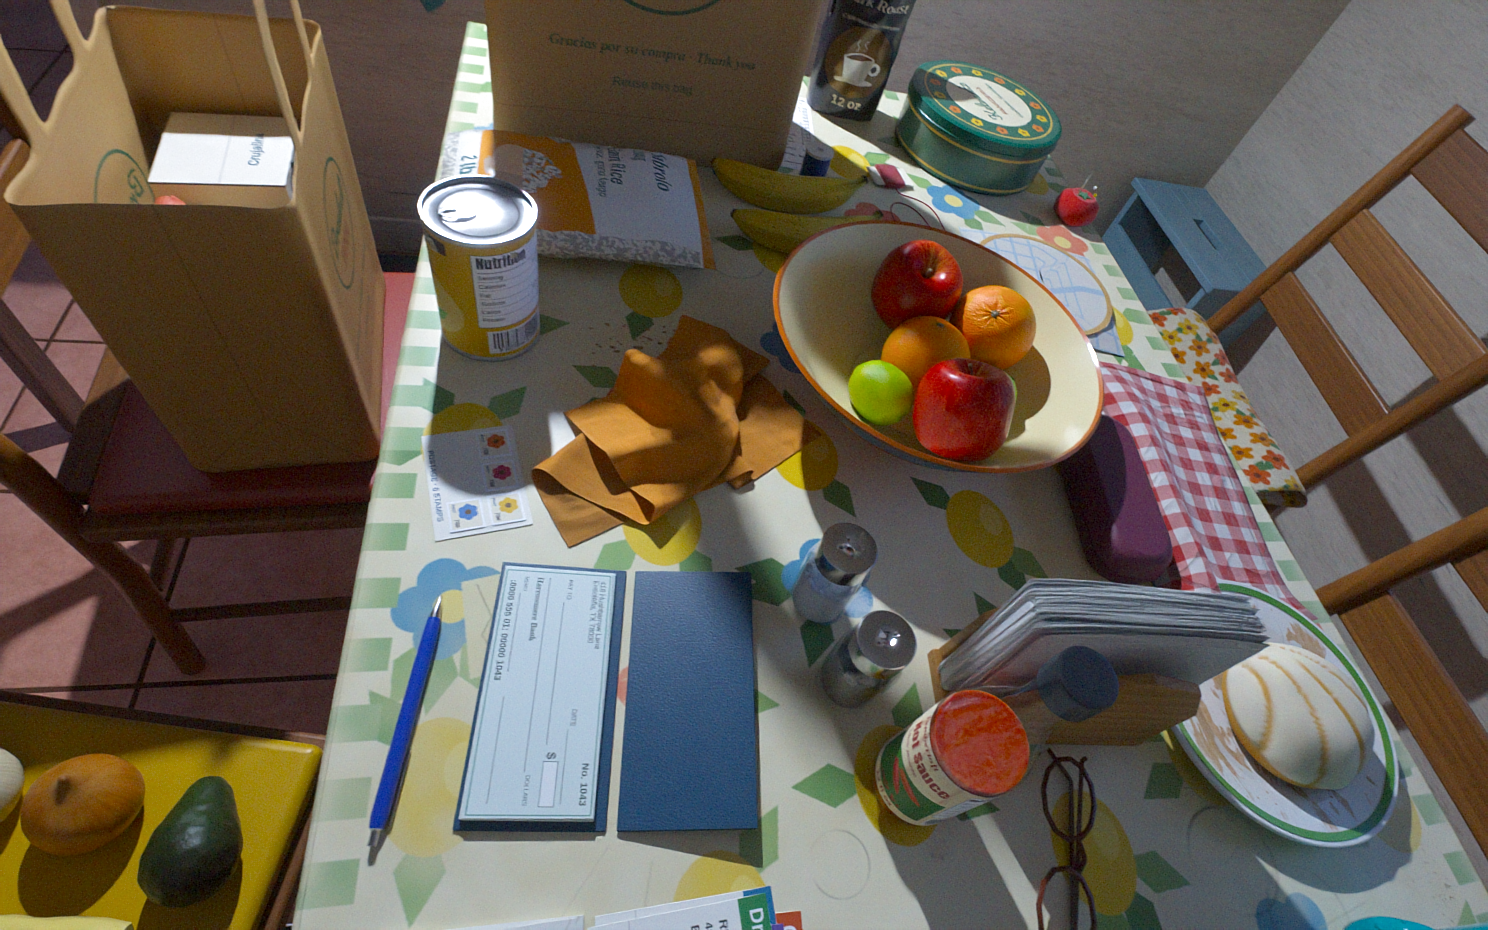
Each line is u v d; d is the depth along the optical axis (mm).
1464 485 1254
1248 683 499
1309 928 448
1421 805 518
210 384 655
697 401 533
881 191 820
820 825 418
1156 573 549
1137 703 408
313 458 769
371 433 772
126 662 1042
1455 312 934
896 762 401
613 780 406
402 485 479
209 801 555
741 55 675
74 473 746
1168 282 1906
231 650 1083
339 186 722
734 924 375
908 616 510
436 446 501
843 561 431
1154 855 452
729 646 455
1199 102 1592
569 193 613
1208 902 443
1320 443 1507
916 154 865
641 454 513
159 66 681
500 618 436
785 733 444
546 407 542
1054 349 621
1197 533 611
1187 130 1649
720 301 652
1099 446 597
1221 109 1614
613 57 655
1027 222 856
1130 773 480
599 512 500
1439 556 732
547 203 606
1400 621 769
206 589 1124
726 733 424
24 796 562
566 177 627
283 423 718
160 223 521
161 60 677
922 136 848
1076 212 850
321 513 784
